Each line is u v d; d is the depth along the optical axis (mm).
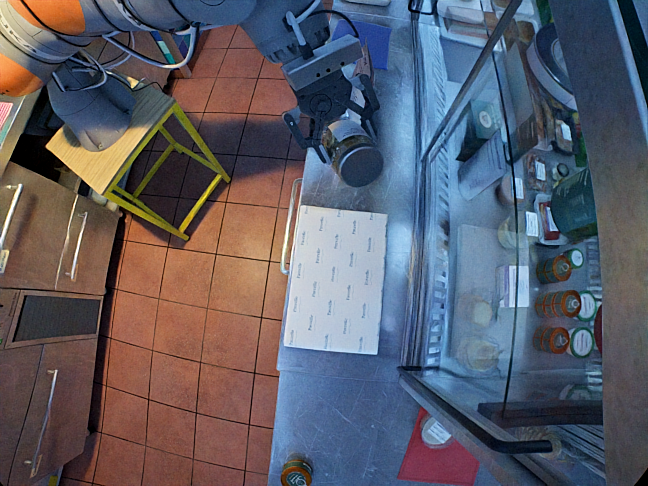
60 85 658
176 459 1343
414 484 606
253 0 261
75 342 1189
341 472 617
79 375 1205
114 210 1496
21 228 894
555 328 657
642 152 129
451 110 495
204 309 1545
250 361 1488
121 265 1592
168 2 275
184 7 277
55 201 1038
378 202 687
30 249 937
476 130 668
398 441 636
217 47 1955
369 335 605
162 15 318
